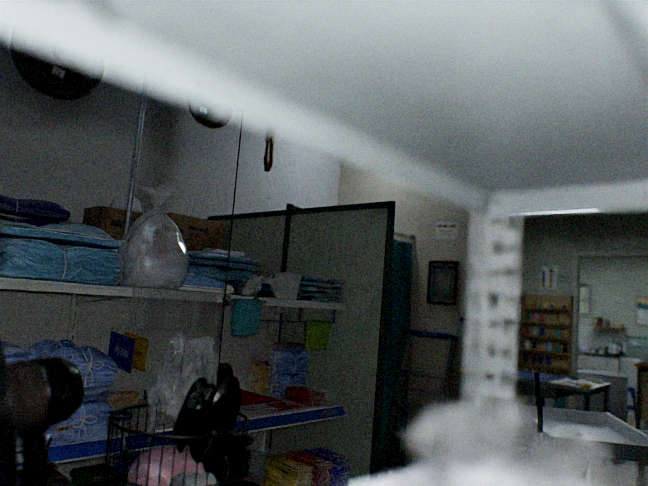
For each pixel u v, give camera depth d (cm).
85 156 315.9
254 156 415.0
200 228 341.8
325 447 279.0
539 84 31.6
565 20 24.5
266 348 301.8
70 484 188.3
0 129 281.3
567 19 24.4
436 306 402.5
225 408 135.4
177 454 145.8
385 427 390.2
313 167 465.1
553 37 26.1
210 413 133.5
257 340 297.0
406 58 29.8
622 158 44.6
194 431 130.9
